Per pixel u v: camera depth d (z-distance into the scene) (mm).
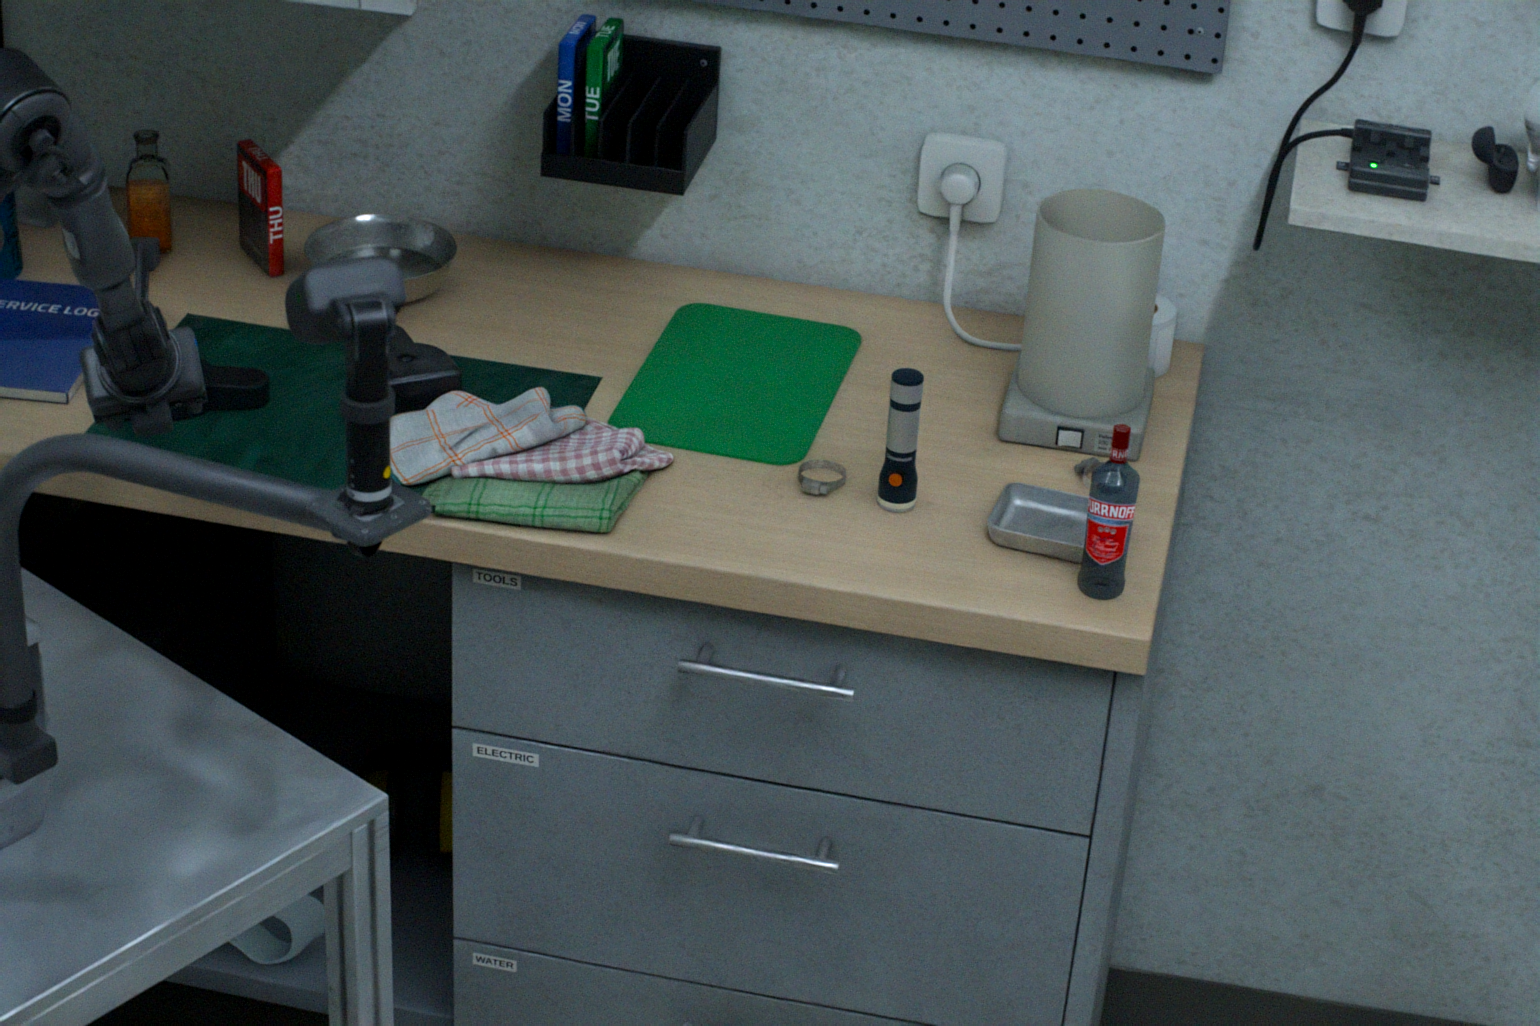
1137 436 2617
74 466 1897
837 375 2734
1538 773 3014
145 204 2849
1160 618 2728
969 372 2763
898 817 2551
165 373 2303
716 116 2830
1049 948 2589
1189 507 2944
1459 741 3015
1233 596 2985
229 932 2226
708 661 2486
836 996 2668
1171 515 2556
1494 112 2666
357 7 2371
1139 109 2742
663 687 2534
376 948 2386
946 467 2605
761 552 2463
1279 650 3006
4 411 2594
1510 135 2674
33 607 2515
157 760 2335
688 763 2569
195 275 2847
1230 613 2996
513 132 2892
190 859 2228
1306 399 2856
